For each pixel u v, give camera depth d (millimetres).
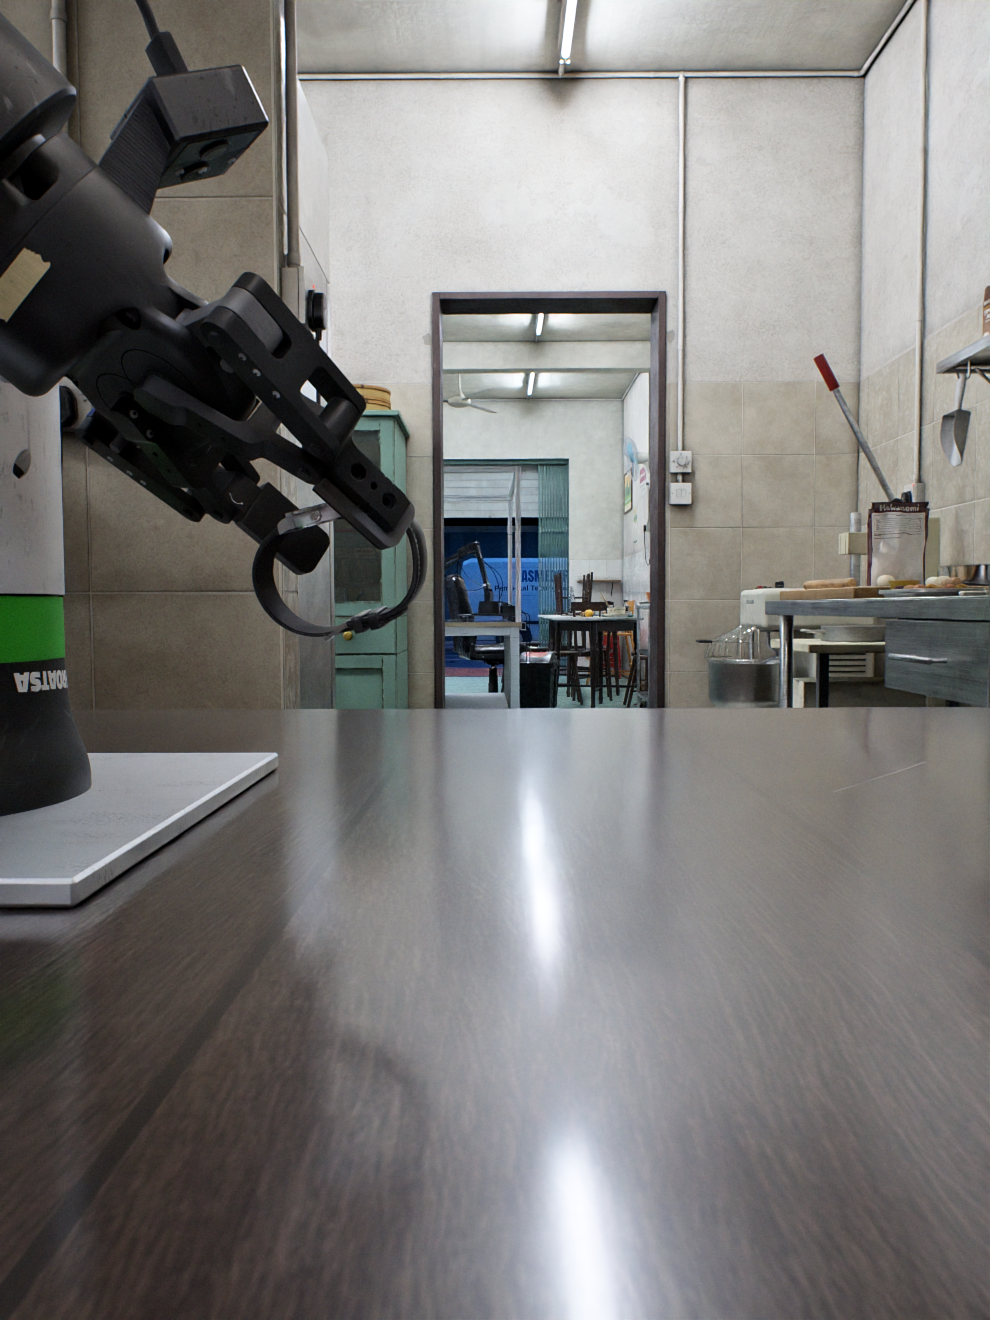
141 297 313
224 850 398
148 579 1515
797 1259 147
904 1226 155
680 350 3997
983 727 786
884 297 3772
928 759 624
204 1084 202
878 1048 217
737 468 4042
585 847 400
